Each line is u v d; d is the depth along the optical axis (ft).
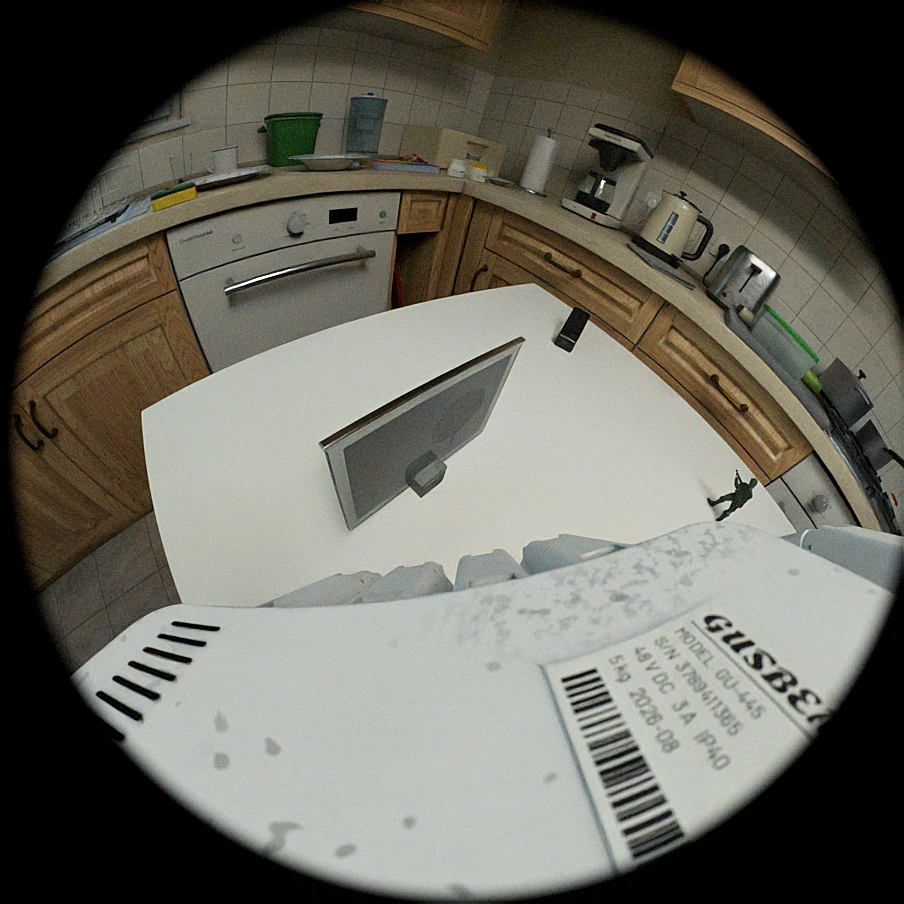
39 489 0.943
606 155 2.029
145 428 0.757
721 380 1.742
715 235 2.233
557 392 1.368
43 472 0.960
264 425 0.911
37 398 0.755
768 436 1.585
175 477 0.712
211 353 1.955
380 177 1.805
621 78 1.664
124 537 2.125
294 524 0.759
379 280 2.751
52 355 0.767
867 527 0.940
